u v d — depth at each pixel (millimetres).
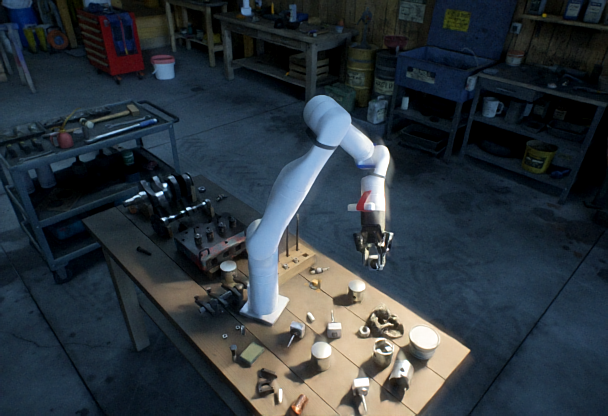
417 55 4261
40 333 2307
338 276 1576
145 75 6159
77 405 1972
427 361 1277
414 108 4357
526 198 3585
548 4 3549
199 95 5508
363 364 1263
